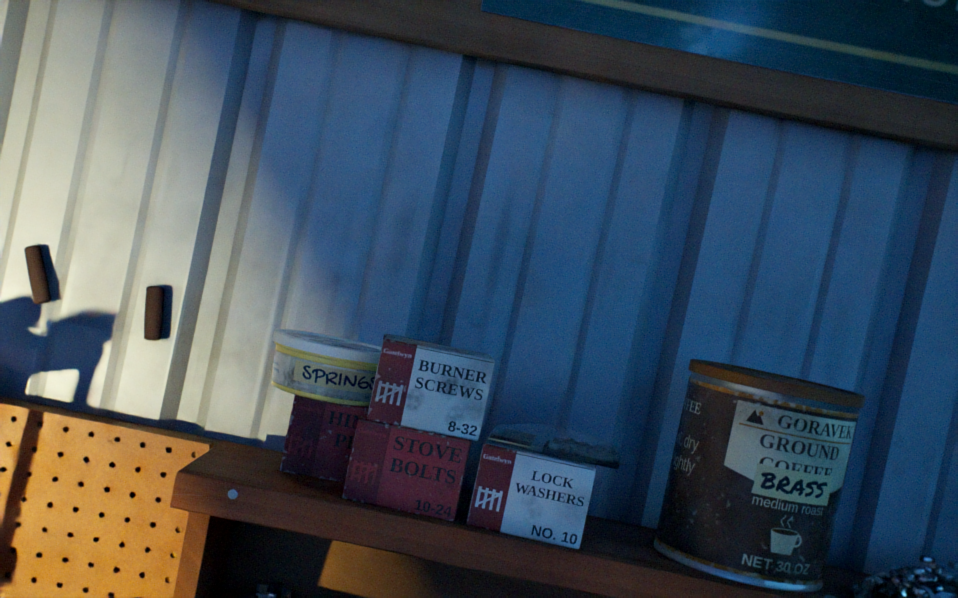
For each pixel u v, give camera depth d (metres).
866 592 1.158
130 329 1.371
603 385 1.366
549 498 1.134
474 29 1.319
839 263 1.359
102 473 1.315
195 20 1.360
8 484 1.317
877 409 1.382
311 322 1.368
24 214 1.369
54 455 1.316
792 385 1.131
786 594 1.129
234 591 1.300
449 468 1.140
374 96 1.360
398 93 1.362
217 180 1.375
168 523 1.316
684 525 1.169
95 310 1.371
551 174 1.360
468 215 1.376
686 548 1.164
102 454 1.315
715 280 1.361
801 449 1.137
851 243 1.358
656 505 1.370
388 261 1.365
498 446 1.140
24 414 1.315
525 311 1.365
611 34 1.315
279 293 1.368
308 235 1.365
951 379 1.361
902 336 1.372
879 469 1.371
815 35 1.312
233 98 1.372
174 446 1.314
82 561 1.318
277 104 1.362
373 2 1.319
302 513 1.123
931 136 1.316
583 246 1.362
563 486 1.133
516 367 1.367
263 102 1.376
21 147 1.386
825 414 1.140
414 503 1.142
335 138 1.362
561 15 1.315
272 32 1.378
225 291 1.383
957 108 1.315
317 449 1.214
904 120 1.316
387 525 1.122
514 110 1.359
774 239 1.359
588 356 1.366
